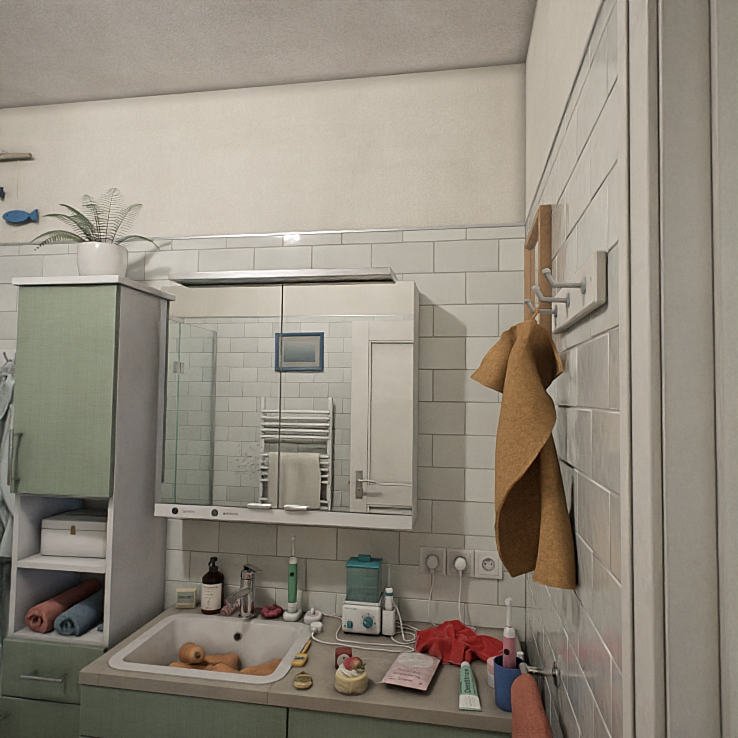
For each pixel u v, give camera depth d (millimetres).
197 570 1849
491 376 1026
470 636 1608
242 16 1546
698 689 496
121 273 1772
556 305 1011
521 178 1727
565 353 1017
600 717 748
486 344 1721
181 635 1697
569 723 967
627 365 577
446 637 1503
